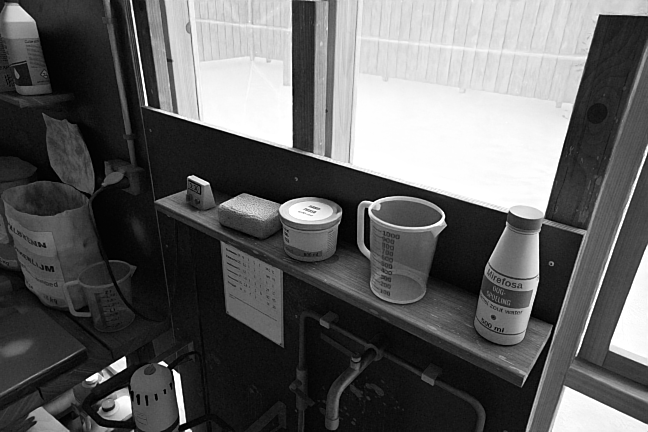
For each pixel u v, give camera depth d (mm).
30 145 1834
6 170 1714
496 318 674
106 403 1888
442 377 918
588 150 645
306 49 884
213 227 995
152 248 1498
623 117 610
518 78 8608
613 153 644
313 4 842
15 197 1615
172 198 1122
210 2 11139
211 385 1557
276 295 1166
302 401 1182
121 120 1353
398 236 708
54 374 1313
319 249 870
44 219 1422
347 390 1116
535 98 8560
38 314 1495
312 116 929
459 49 9093
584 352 863
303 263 876
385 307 763
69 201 1674
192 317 1484
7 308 1556
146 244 1514
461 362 876
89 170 1516
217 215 1047
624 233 757
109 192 1554
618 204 716
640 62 580
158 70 1211
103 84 1347
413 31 9567
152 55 1190
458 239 793
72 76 1444
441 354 900
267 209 966
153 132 1270
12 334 1411
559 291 715
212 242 1270
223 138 1094
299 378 1151
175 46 1271
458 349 690
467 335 707
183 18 1266
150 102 1265
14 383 1244
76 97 1473
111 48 1224
